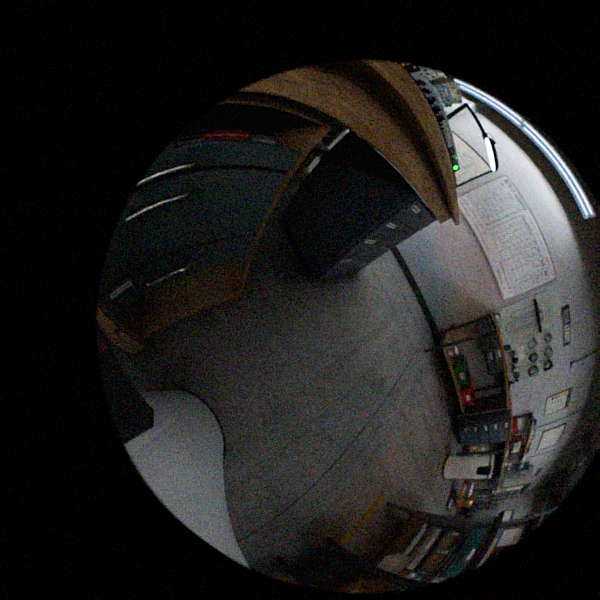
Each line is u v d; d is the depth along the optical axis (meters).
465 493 1.246
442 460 1.492
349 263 0.910
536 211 0.753
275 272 0.799
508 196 0.911
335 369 0.903
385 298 1.538
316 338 0.878
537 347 1.287
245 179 0.148
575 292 0.708
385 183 0.484
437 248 1.740
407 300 1.902
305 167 1.134
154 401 0.096
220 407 0.429
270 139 0.144
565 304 0.876
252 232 0.293
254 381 0.576
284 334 0.750
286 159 0.156
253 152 0.105
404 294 1.895
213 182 0.105
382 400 1.088
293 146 0.160
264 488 0.382
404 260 2.044
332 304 1.038
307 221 0.774
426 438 1.354
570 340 0.886
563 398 0.988
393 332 1.452
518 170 0.603
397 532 0.629
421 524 0.629
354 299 1.209
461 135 0.743
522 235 1.028
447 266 1.760
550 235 0.754
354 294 1.227
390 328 1.437
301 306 0.868
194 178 0.068
